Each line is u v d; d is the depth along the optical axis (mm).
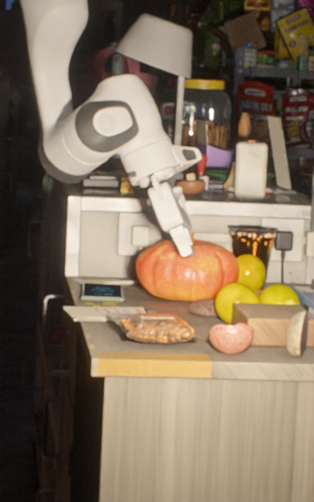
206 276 2487
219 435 2040
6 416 4786
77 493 2409
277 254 2817
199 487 2046
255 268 2636
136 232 2756
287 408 2046
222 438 2041
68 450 2396
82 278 2756
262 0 6967
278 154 3057
